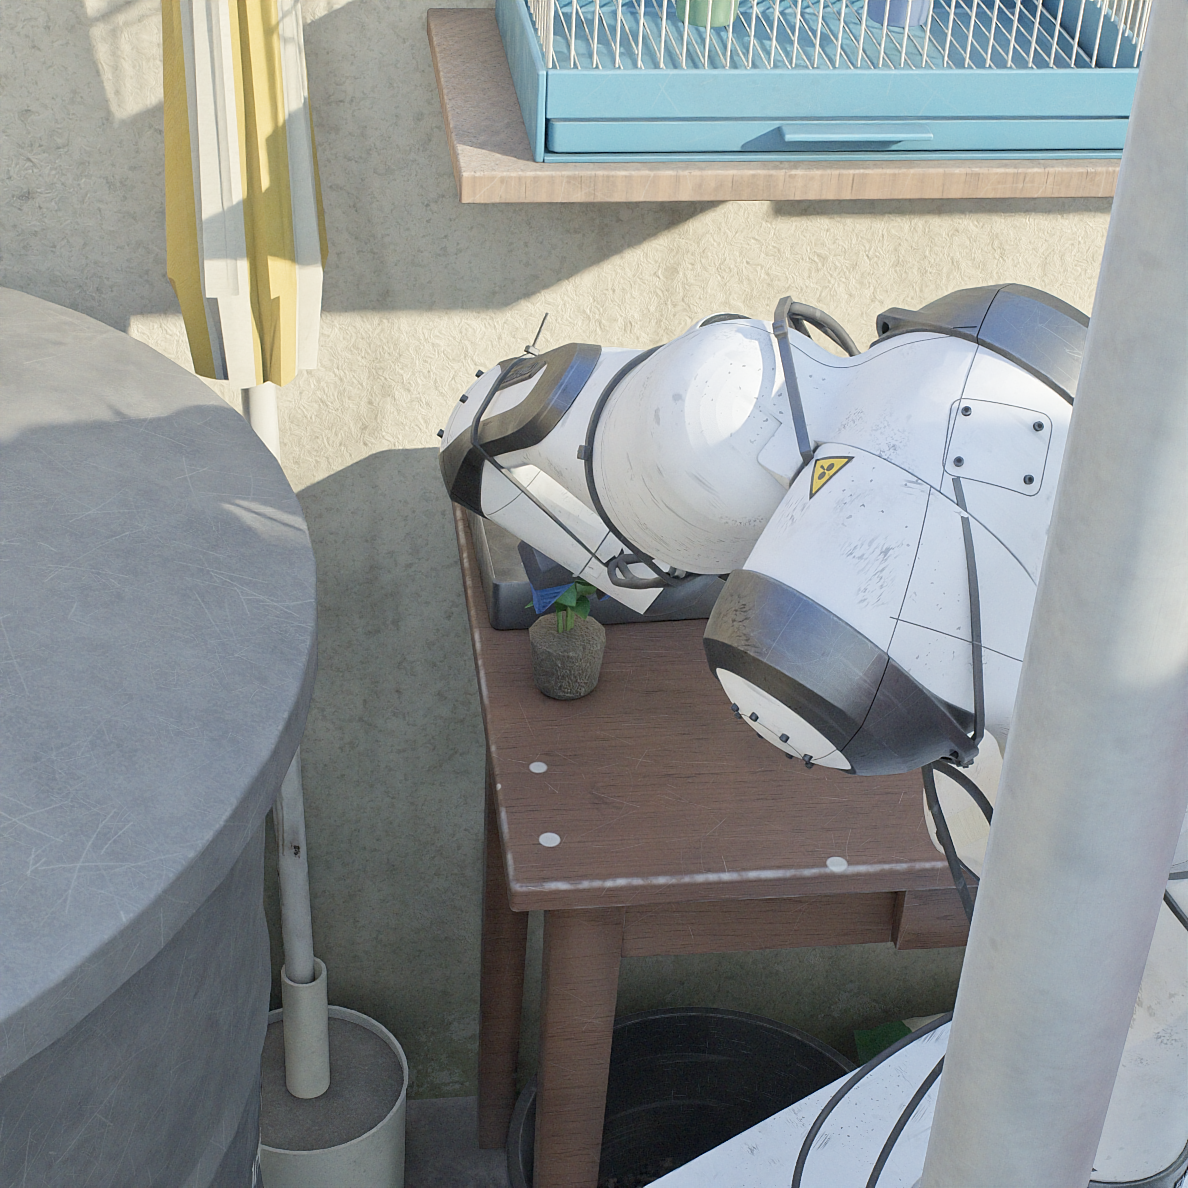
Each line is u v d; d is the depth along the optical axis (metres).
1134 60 1.408
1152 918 0.495
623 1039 2.135
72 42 1.610
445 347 1.795
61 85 1.627
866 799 1.493
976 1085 0.523
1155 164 0.393
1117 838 0.469
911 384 0.861
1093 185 1.431
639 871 1.419
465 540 1.746
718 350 0.908
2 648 1.122
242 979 1.281
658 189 1.391
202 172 1.490
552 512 1.223
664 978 2.243
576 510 1.220
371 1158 2.033
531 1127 2.044
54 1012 0.980
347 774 2.036
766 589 0.842
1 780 1.048
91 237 1.699
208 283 1.532
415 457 1.851
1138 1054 1.121
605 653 1.624
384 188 1.708
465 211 1.728
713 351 0.908
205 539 1.252
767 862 1.433
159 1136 1.188
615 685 1.591
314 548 1.889
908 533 0.830
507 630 1.643
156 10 1.605
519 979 2.107
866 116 1.398
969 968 0.515
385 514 1.879
